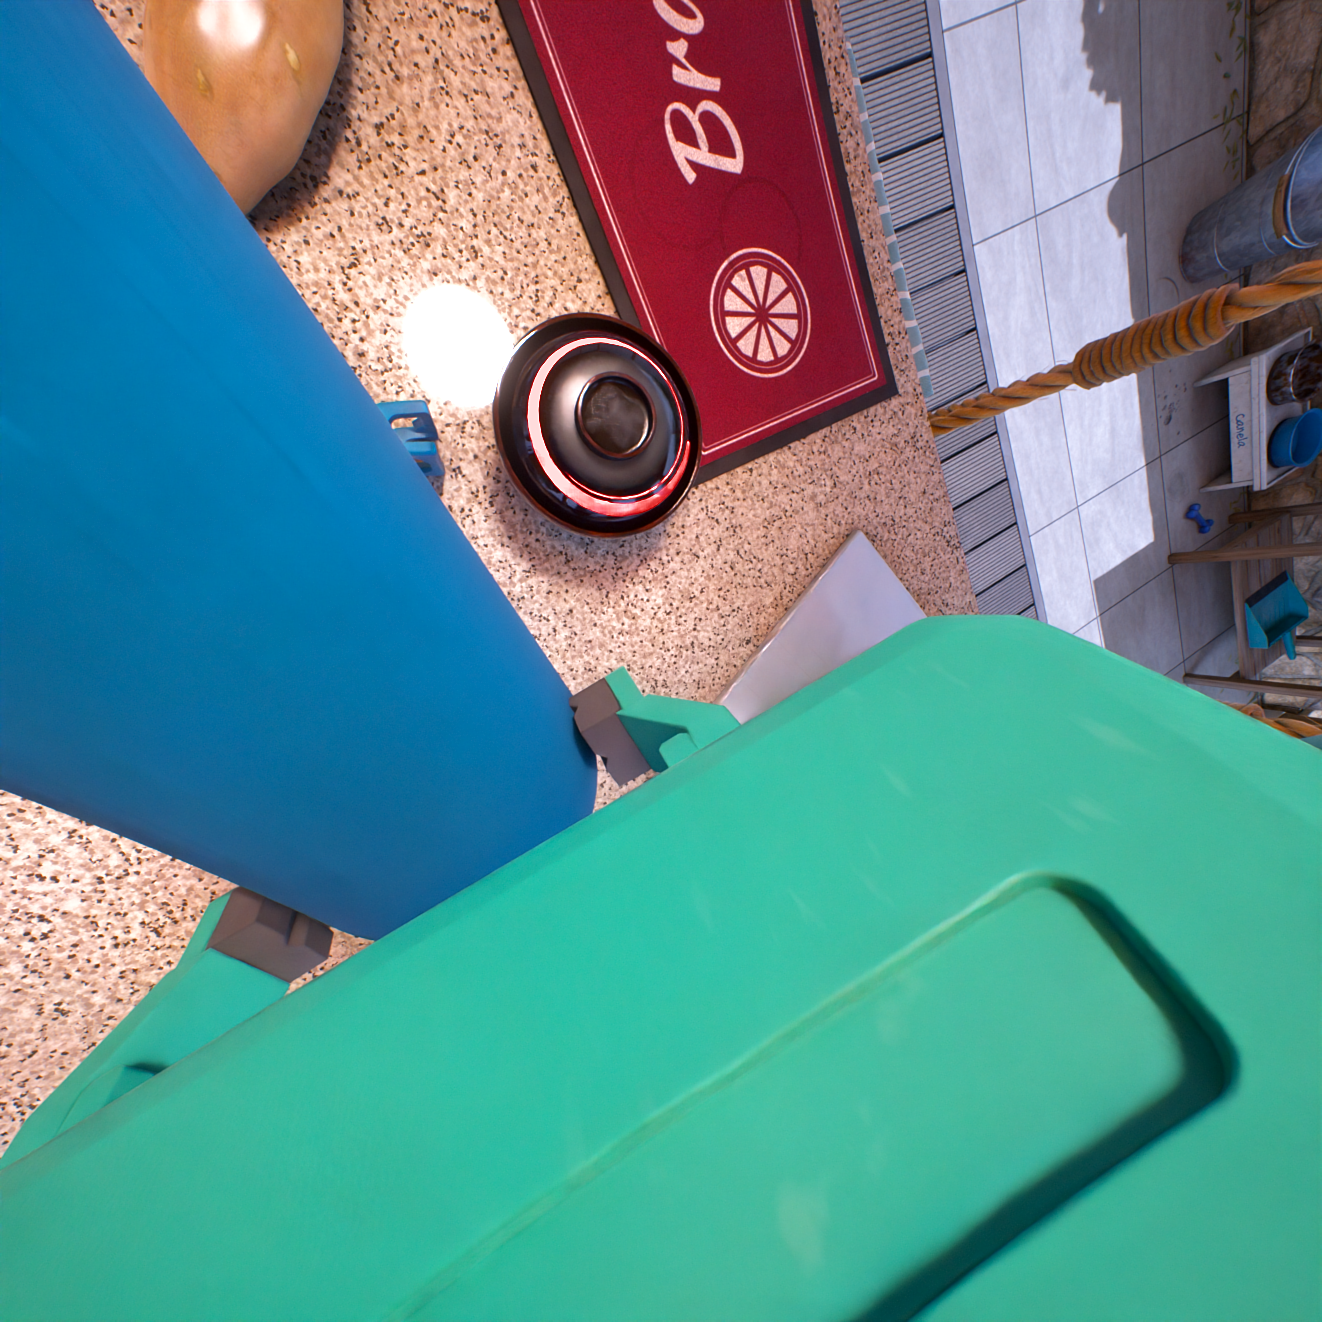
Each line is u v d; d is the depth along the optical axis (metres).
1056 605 1.960
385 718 0.073
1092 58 1.591
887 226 0.726
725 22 0.366
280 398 0.059
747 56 0.374
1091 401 1.841
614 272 0.366
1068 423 1.821
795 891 0.054
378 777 0.075
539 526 0.380
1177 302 1.899
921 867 0.051
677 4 0.354
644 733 0.104
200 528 0.054
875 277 0.442
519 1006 0.056
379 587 0.069
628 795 0.075
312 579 0.062
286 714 0.065
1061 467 1.846
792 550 0.458
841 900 0.052
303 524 0.061
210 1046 0.069
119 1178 0.060
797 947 0.050
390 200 0.319
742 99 0.377
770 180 0.393
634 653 0.422
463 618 0.083
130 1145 0.062
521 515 0.374
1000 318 1.640
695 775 0.071
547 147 0.343
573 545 0.391
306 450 0.061
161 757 0.061
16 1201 0.063
